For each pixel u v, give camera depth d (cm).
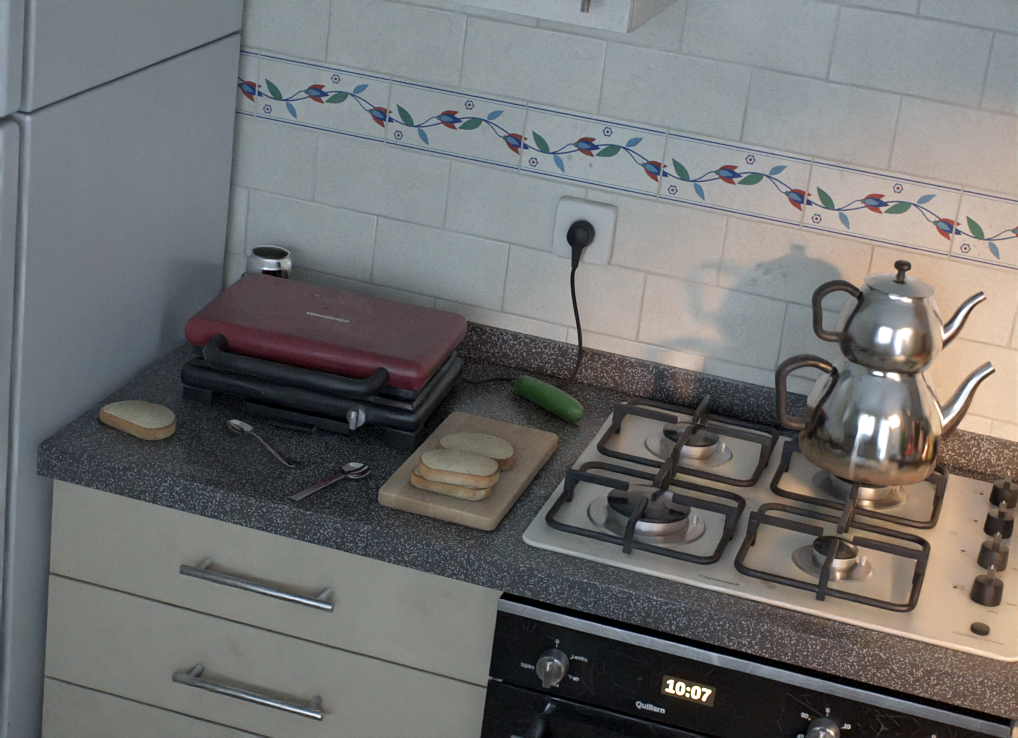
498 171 289.2
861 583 241.4
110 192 260.2
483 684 247.4
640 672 236.0
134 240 270.2
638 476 260.1
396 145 292.5
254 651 255.4
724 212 281.6
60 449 250.2
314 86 293.4
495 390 286.7
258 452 256.8
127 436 256.4
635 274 288.0
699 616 232.0
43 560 263.7
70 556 259.1
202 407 268.0
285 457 256.4
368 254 298.8
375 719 253.3
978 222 272.0
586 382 293.2
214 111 286.9
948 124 269.2
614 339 291.8
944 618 235.4
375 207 296.3
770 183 278.5
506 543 241.2
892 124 271.4
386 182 294.6
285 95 295.1
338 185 296.9
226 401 270.9
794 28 271.3
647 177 283.2
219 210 296.2
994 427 279.7
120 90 256.9
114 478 248.9
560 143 285.4
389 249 297.6
